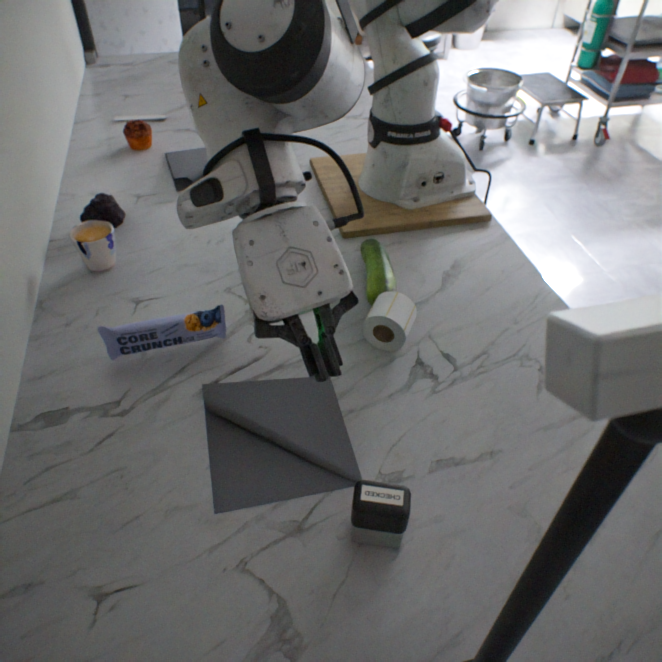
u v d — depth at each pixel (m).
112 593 0.545
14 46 0.935
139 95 1.431
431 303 0.866
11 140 0.848
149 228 0.999
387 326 0.758
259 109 0.547
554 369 0.184
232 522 0.600
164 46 2.446
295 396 0.714
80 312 0.835
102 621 0.526
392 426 0.696
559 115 3.414
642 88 3.049
